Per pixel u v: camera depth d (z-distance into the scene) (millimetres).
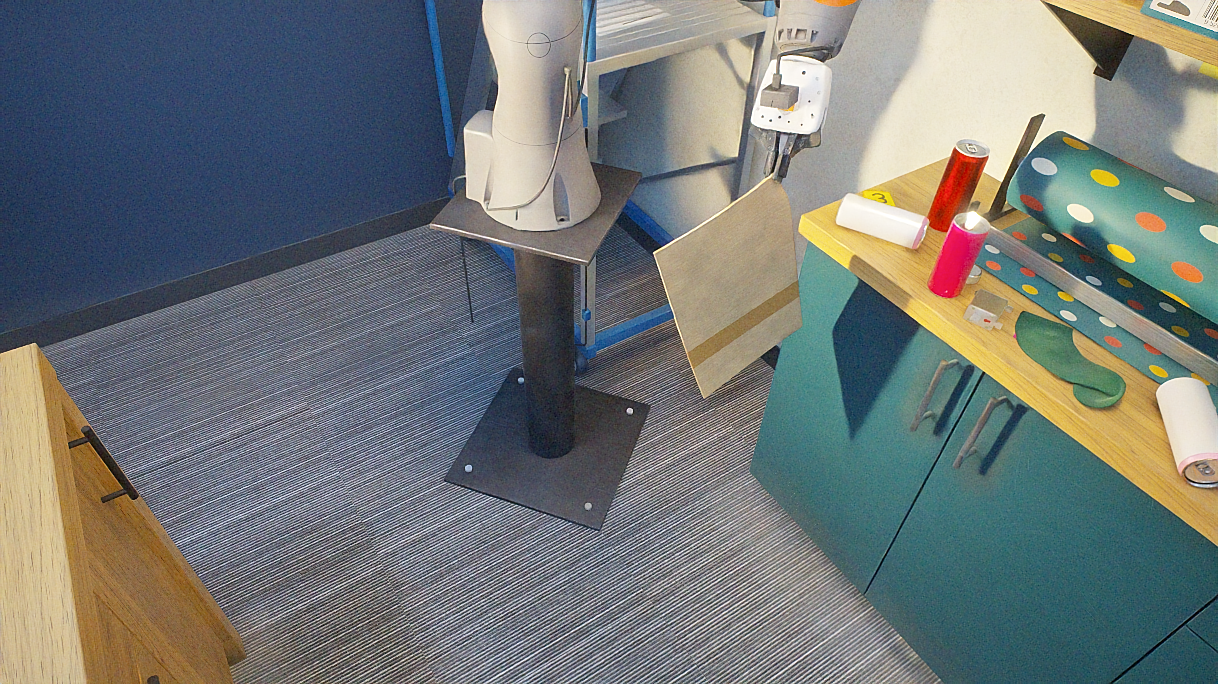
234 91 2184
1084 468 1098
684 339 1277
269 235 2513
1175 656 1084
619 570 1838
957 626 1464
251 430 2114
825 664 1687
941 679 1567
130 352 2316
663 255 1131
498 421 2144
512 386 2240
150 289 2396
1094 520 1116
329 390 2227
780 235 1219
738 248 1192
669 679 1655
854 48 1644
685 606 1776
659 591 1801
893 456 1442
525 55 1223
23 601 789
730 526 1933
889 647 1719
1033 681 1343
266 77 2208
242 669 1646
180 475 2001
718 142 2167
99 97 2010
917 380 1316
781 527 1935
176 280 2425
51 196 2090
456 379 2271
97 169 2112
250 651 1675
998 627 1369
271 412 2162
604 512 1939
